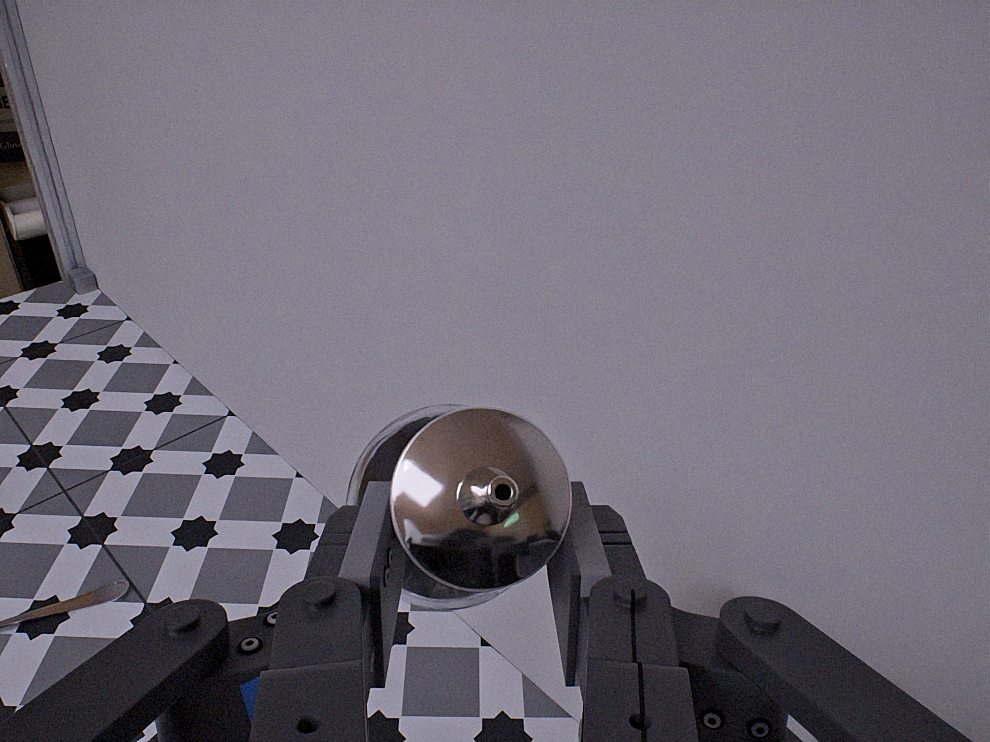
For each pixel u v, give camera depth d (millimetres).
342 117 449
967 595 282
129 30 616
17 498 669
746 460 333
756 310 300
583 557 118
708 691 99
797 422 307
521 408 435
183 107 598
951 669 299
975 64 215
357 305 523
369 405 568
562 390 404
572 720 533
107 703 83
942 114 226
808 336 288
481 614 572
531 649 538
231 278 661
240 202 590
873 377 276
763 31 255
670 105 292
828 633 338
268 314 634
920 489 279
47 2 729
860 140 247
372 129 433
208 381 815
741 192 285
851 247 263
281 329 627
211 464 728
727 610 103
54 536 637
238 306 674
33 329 902
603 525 136
